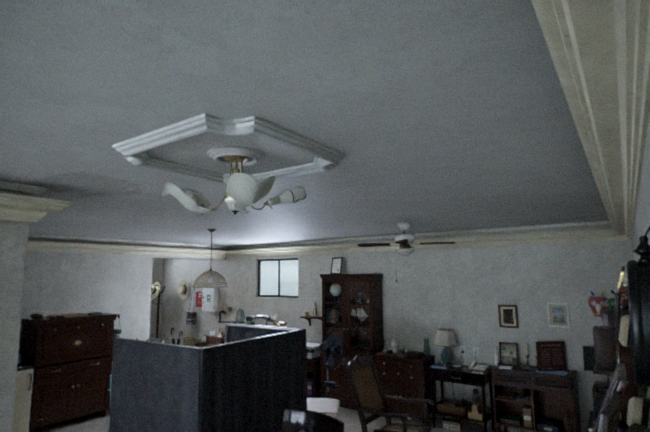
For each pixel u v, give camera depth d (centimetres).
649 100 84.0
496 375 491.5
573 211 395.4
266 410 310.7
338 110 146.0
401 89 129.8
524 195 310.7
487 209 377.8
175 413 272.5
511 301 524.9
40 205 253.5
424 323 586.3
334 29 97.6
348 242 671.9
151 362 291.1
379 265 635.8
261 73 118.6
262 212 383.3
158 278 935.1
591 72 86.4
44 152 192.1
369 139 177.8
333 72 118.4
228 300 816.1
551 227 503.9
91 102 137.3
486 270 545.9
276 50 106.5
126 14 91.3
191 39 101.2
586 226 487.2
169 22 94.3
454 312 564.0
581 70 87.5
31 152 191.9
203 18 93.0
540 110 147.7
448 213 400.9
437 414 562.1
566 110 147.9
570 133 172.5
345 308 626.3
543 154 202.9
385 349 585.8
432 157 206.4
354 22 95.0
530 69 117.8
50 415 521.9
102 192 285.0
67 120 153.0
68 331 545.7
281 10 90.4
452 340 540.6
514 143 185.2
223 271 832.7
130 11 90.3
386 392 563.2
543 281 506.8
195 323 861.7
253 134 170.1
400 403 550.3
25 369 501.0
